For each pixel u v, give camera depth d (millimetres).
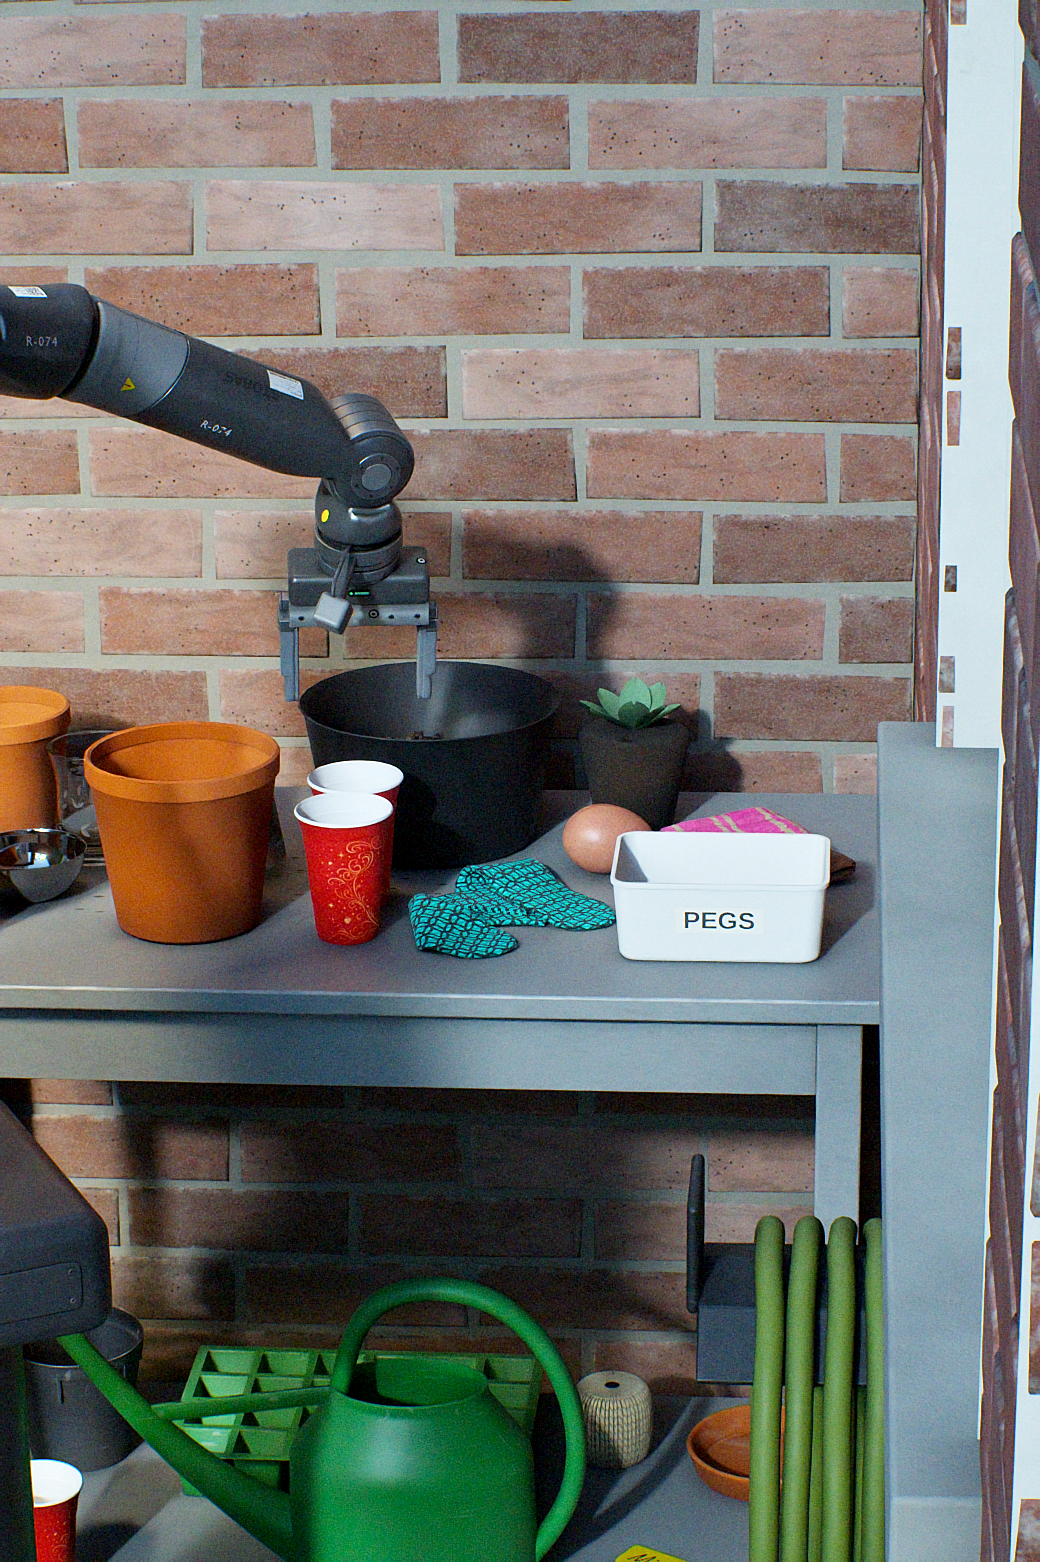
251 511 3534
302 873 3338
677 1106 3688
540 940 3181
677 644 3540
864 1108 3672
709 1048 3094
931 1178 2036
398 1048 3116
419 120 3404
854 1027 3069
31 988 3100
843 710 3547
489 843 3345
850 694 3541
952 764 2675
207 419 2911
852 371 3444
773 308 3431
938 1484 1727
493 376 3473
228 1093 3721
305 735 3598
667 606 3529
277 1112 3725
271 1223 3762
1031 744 1437
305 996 3083
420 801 3309
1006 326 2612
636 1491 3530
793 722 3554
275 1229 3764
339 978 3108
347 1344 3279
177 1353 3815
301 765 3607
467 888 3269
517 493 3506
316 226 3443
